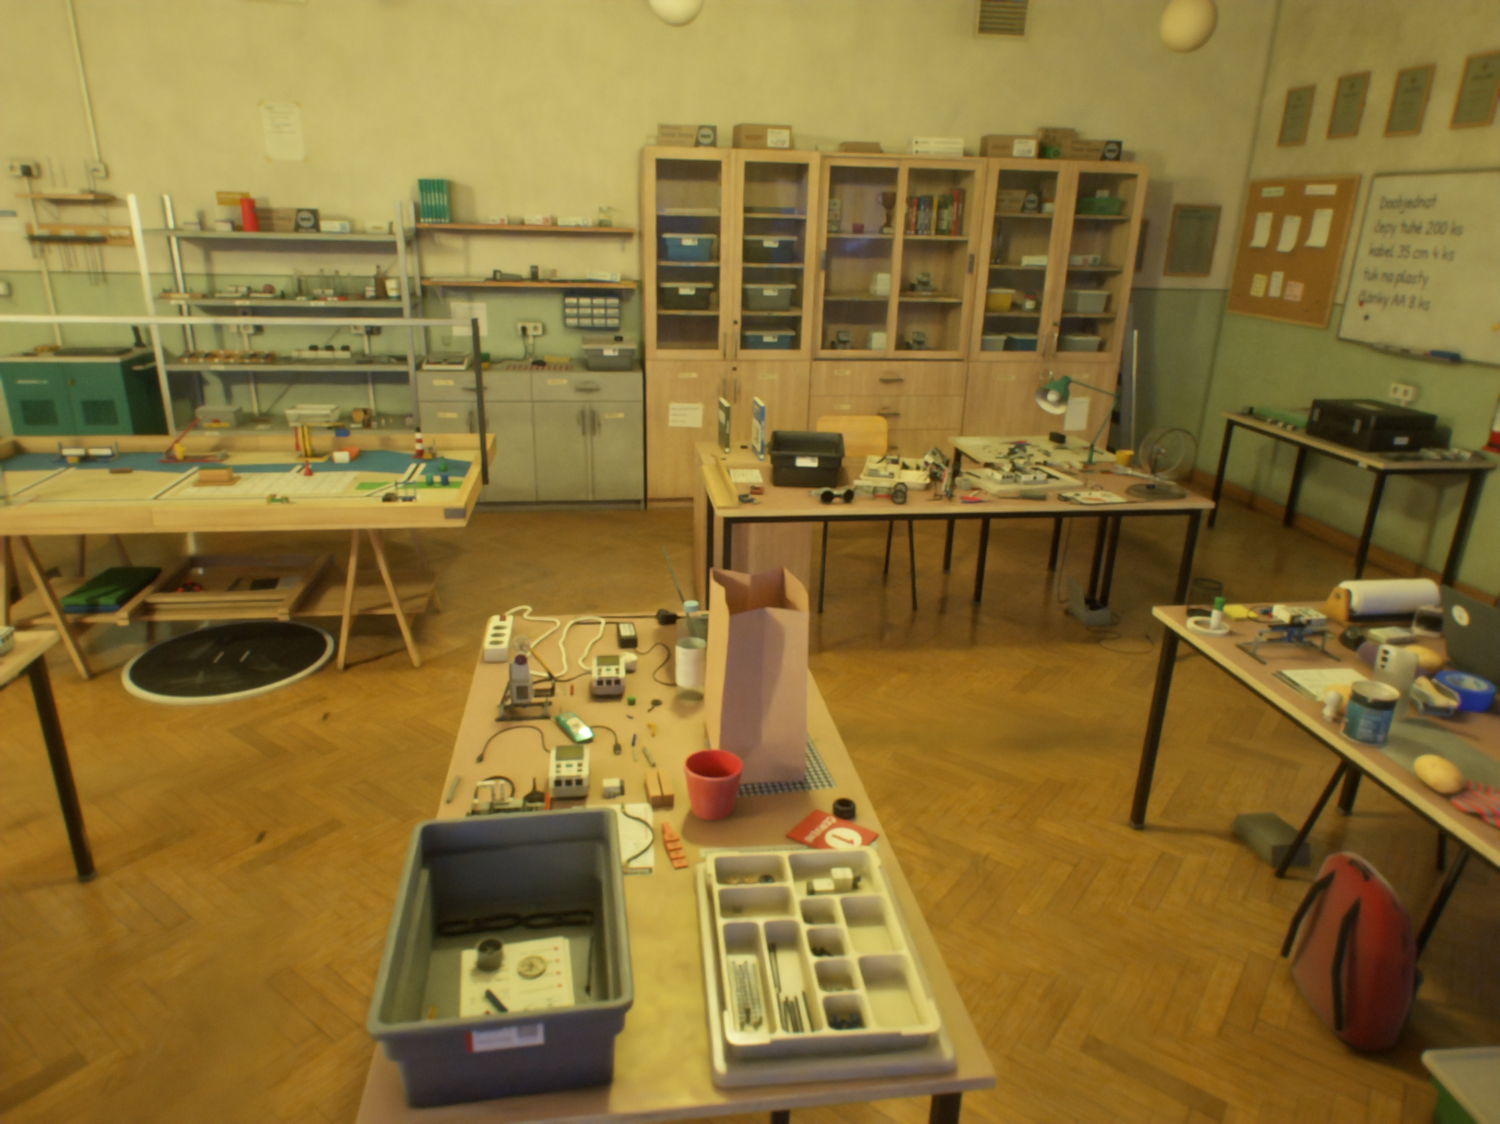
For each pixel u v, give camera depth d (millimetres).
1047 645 4335
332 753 3342
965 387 6177
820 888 1555
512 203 5934
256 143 5641
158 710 3594
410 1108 1204
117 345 5902
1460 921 2666
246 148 5643
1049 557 5258
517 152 5842
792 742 1890
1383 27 5345
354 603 4001
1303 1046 2246
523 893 1560
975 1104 2078
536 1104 1213
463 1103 1212
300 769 3243
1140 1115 2062
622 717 2144
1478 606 2324
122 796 3072
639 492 6068
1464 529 4853
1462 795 1906
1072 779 3298
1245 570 5342
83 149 5534
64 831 2896
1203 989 2406
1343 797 3121
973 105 6103
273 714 3587
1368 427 4834
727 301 5777
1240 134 6389
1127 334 6235
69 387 5422
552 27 5646
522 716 2123
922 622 4547
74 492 3743
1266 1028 2294
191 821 2957
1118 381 6387
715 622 1959
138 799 3059
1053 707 3783
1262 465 6415
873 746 3472
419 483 3981
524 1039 1173
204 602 3922
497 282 5851
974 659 4179
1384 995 2171
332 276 5934
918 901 2691
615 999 1249
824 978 1398
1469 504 4807
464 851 1529
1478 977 2467
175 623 4335
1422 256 5112
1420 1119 2069
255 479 3976
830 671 4035
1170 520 6210
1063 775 3320
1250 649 2569
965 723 3646
